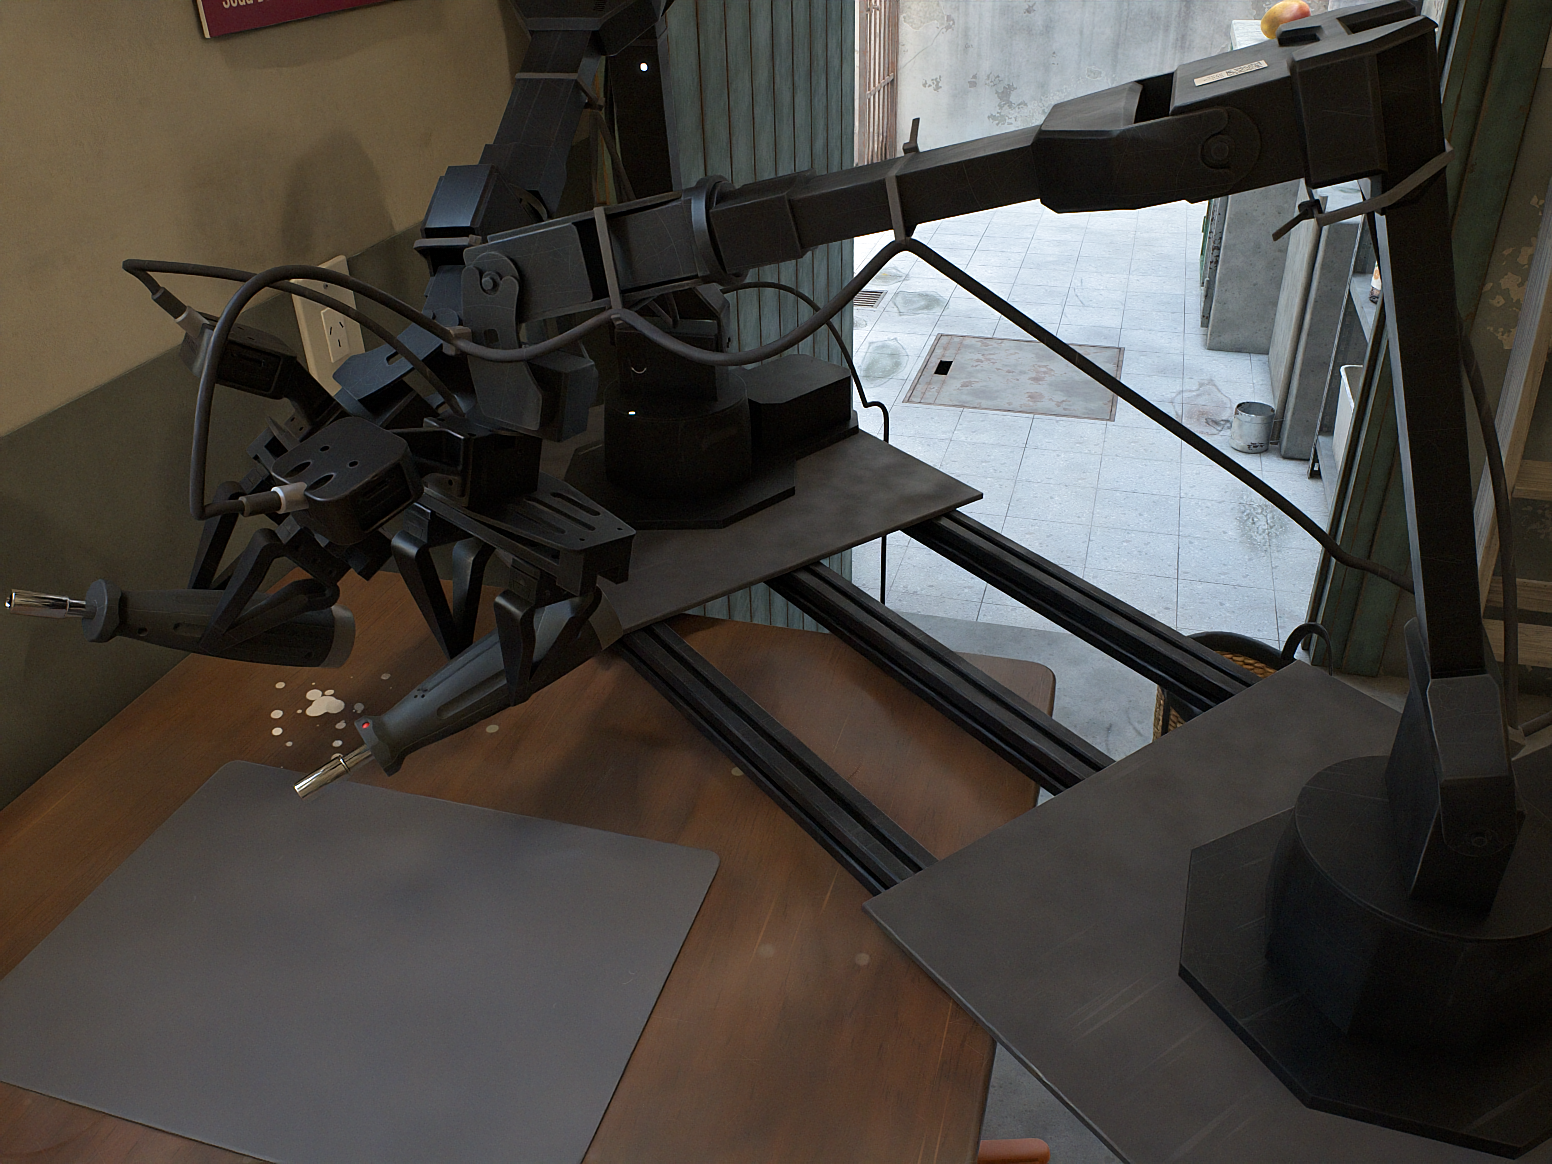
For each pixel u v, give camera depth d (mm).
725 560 972
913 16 5602
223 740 848
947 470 3169
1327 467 2864
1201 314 3925
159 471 891
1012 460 3211
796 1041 624
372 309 1118
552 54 774
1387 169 396
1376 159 393
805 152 1846
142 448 873
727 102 1488
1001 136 480
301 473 509
